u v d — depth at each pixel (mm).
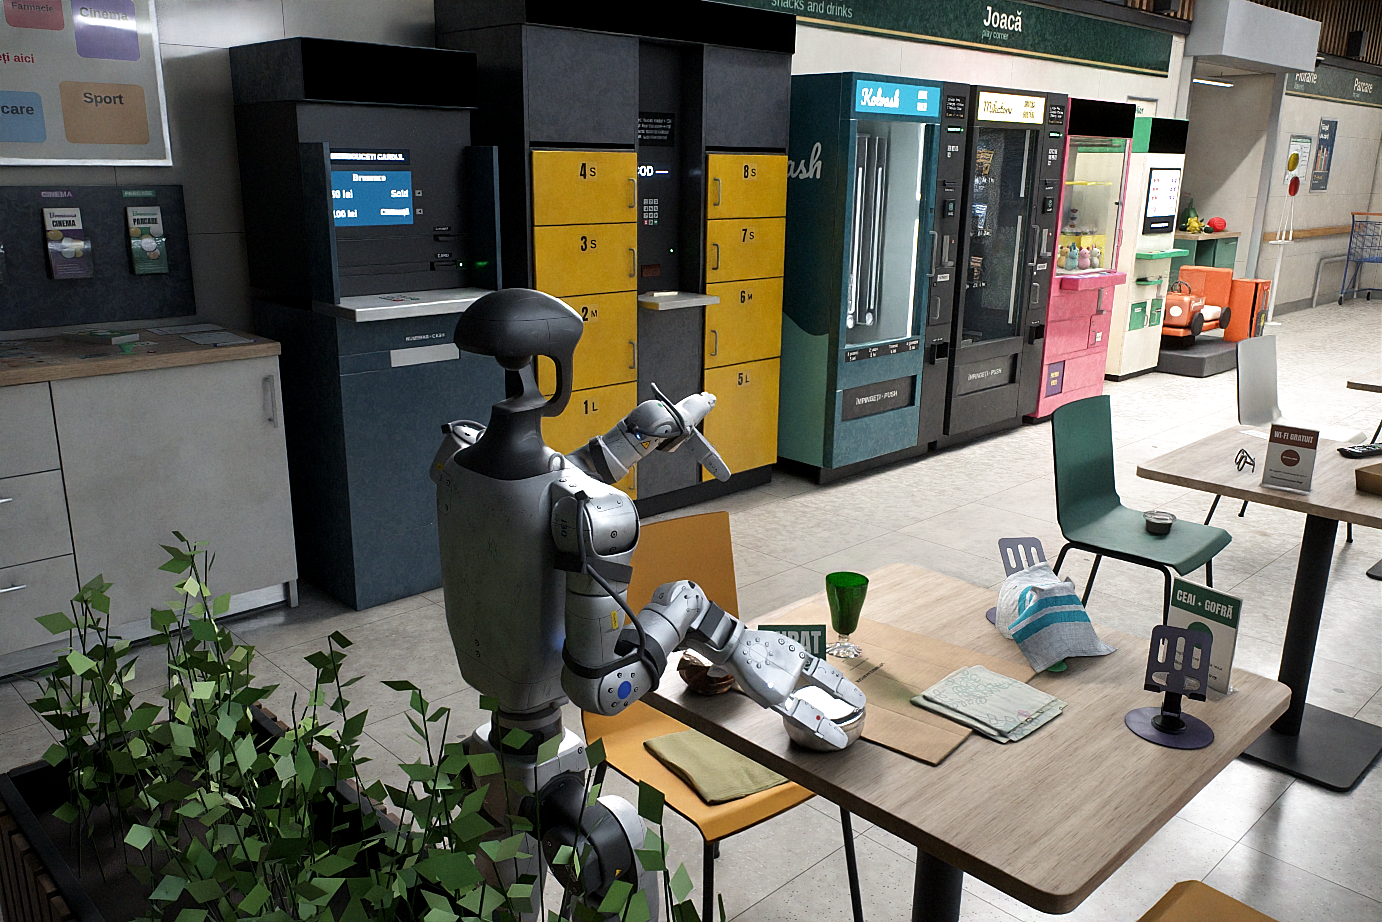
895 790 1309
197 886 921
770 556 4199
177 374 3226
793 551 4256
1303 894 2288
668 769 1882
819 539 4396
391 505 3641
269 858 799
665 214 4478
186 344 3334
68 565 3124
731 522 4586
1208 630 1559
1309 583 2786
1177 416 6656
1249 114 10179
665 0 4074
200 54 3585
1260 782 2703
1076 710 1507
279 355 3712
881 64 6024
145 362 3138
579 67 3891
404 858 1222
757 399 4903
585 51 3895
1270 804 2610
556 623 1237
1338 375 8057
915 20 6141
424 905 1207
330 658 1163
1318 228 11587
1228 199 10443
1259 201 10246
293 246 3488
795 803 1839
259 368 3394
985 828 1237
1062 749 1406
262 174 3556
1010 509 4814
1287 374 8067
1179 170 7608
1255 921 1516
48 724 2892
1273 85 9993
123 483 3183
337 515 3609
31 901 1215
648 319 4369
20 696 3038
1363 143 12115
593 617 1167
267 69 3398
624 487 4441
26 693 3056
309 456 3684
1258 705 1529
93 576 3177
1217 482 2609
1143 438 6105
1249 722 1482
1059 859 1183
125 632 3322
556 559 1174
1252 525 4646
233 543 3451
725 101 4419
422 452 3683
